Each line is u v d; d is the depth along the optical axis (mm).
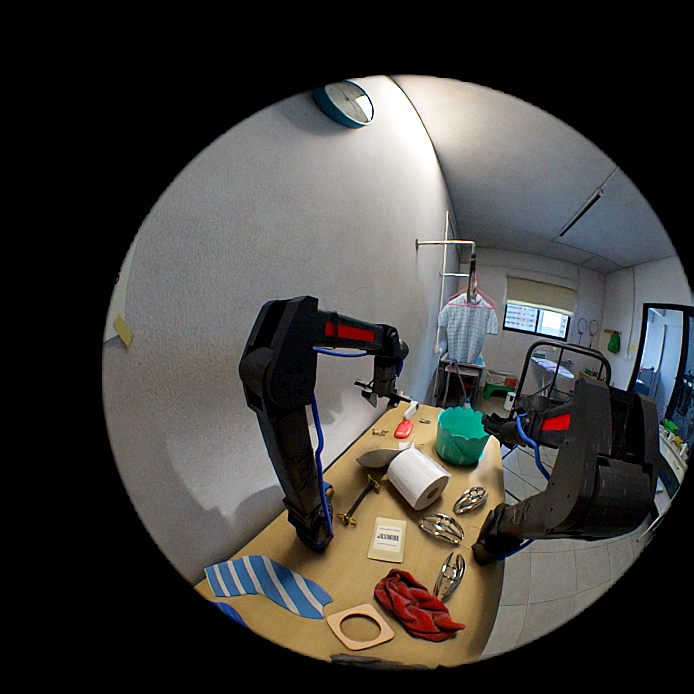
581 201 691
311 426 405
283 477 194
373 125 241
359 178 330
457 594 169
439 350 1727
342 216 340
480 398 3018
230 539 170
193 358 152
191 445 148
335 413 489
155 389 97
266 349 167
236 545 178
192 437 151
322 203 274
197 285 133
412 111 320
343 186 300
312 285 332
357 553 253
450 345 1387
